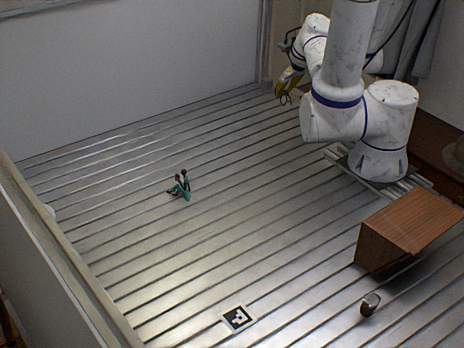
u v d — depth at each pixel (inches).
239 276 61.77
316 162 79.03
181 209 70.60
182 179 75.02
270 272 62.53
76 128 80.01
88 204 70.43
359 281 61.75
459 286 61.64
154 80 84.05
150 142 81.62
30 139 76.46
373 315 58.72
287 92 85.42
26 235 35.43
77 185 73.32
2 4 63.89
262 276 61.94
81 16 72.03
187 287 60.29
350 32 59.88
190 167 77.17
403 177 74.65
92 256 63.43
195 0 81.31
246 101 91.77
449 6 105.72
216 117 87.59
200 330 55.97
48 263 32.78
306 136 70.29
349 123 68.16
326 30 74.51
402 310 58.76
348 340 55.59
